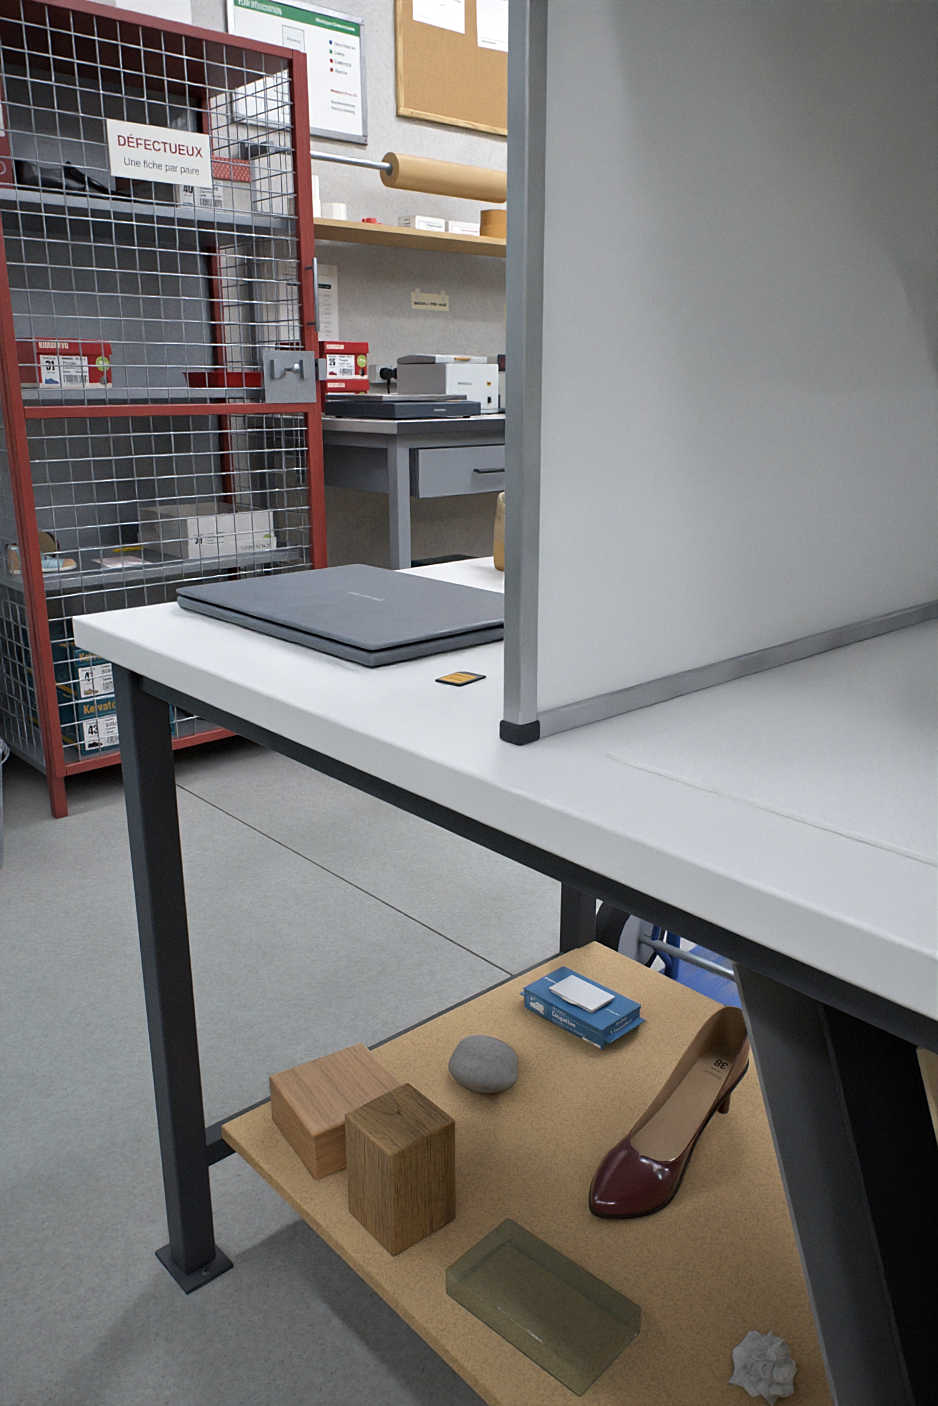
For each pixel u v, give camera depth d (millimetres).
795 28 711
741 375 750
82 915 2087
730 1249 1056
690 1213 1101
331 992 1824
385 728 702
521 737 665
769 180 726
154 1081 1194
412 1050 1369
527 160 575
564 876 637
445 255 3572
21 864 2307
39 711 2486
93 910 2107
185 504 3016
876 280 841
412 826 2503
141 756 1062
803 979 523
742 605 811
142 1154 1442
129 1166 1420
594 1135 1215
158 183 2545
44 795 2691
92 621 1014
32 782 2778
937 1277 664
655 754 641
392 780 684
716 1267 1034
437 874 2260
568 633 685
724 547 780
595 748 664
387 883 2220
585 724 707
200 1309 1202
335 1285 1234
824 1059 713
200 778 2806
